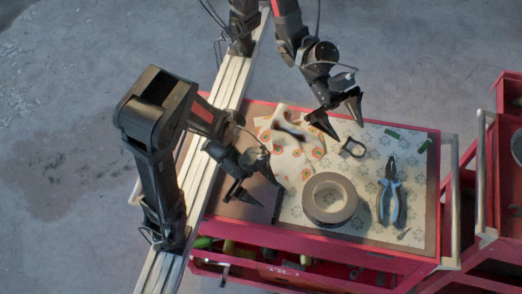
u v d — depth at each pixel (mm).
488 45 2296
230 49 1213
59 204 1882
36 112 2135
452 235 981
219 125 851
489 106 2097
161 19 2447
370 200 1022
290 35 957
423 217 998
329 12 2447
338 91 995
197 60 2285
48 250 1778
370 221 995
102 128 2079
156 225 882
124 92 2187
